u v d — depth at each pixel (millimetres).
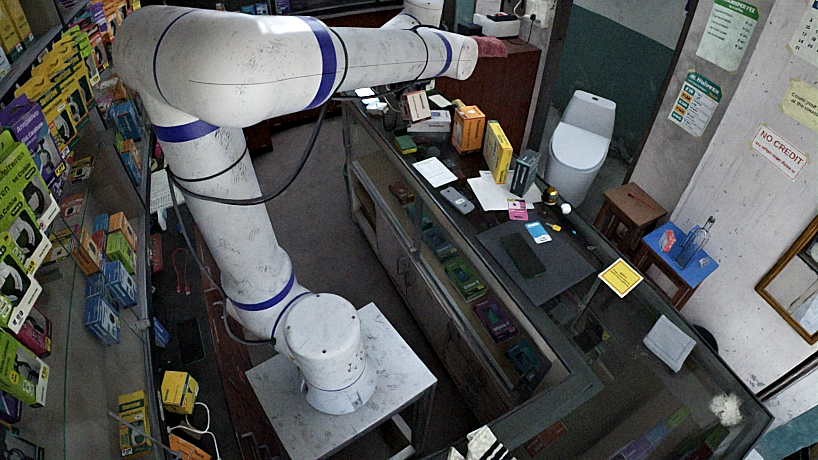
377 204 1983
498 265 1151
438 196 1357
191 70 360
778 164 1233
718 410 807
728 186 1474
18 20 605
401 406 950
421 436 1332
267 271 750
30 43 656
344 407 896
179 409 911
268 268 749
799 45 1016
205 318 1169
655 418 810
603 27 2911
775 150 1230
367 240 2465
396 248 1922
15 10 594
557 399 861
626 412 827
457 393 1789
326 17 2804
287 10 2733
